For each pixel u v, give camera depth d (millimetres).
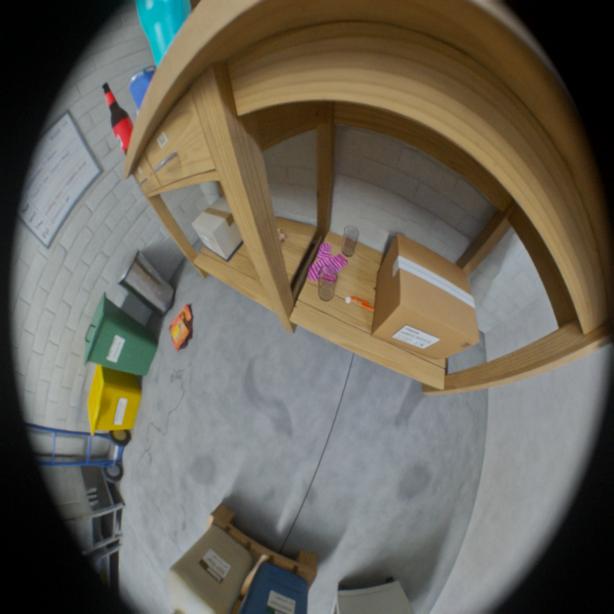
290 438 569
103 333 271
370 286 690
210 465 464
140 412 487
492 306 533
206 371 689
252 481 460
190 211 1020
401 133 321
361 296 667
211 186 981
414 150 369
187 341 761
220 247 680
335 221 844
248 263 770
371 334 575
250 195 216
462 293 368
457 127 50
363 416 603
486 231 331
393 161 449
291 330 747
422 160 376
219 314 846
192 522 264
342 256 769
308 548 299
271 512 392
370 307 631
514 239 245
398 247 450
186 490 356
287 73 74
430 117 60
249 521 352
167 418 527
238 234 771
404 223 629
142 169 215
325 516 389
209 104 89
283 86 86
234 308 863
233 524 327
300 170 674
